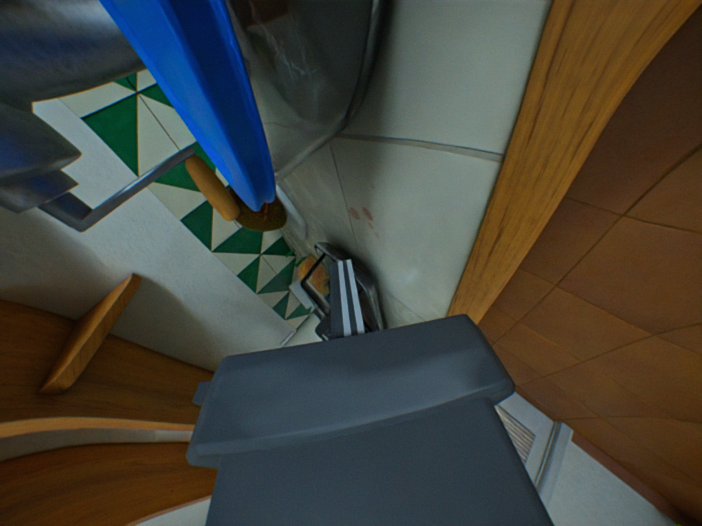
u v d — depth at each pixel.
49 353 0.246
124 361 0.350
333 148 0.125
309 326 0.410
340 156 0.125
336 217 0.193
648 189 0.429
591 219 0.570
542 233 0.731
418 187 0.092
